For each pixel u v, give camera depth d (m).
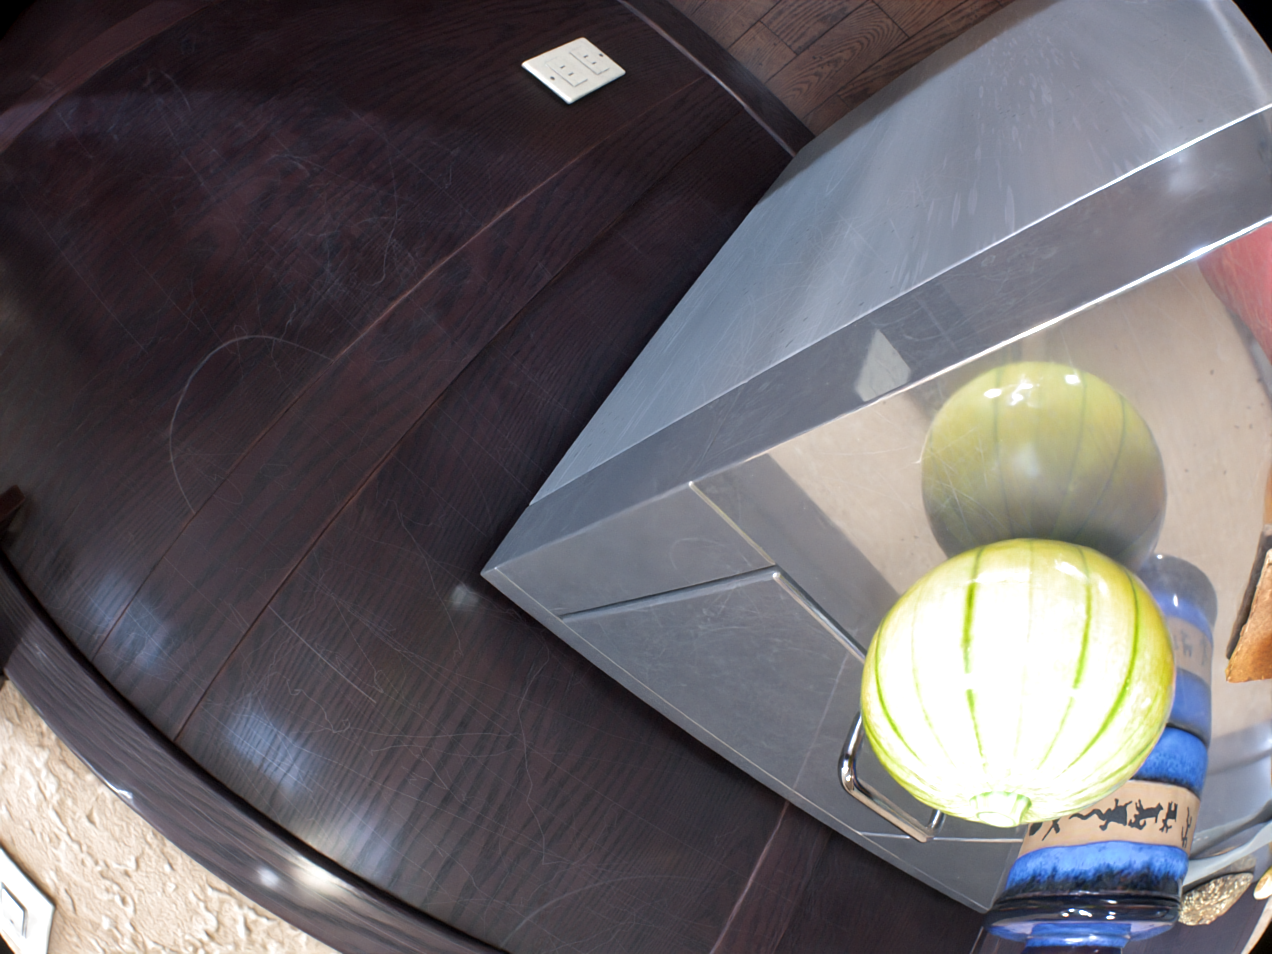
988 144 0.229
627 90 0.645
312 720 0.337
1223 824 0.219
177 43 0.360
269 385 0.372
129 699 0.272
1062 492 0.153
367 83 0.465
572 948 0.373
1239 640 0.138
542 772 0.405
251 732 0.314
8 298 0.260
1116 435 0.131
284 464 0.365
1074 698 0.115
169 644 0.297
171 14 0.352
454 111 0.508
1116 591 0.123
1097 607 0.121
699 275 0.612
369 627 0.372
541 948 0.362
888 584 0.220
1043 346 0.128
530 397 0.477
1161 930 0.138
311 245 0.409
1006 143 0.213
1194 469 0.121
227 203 0.376
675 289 0.589
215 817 0.274
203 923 0.254
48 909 0.171
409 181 0.466
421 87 0.495
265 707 0.323
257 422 0.363
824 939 0.487
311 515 0.367
